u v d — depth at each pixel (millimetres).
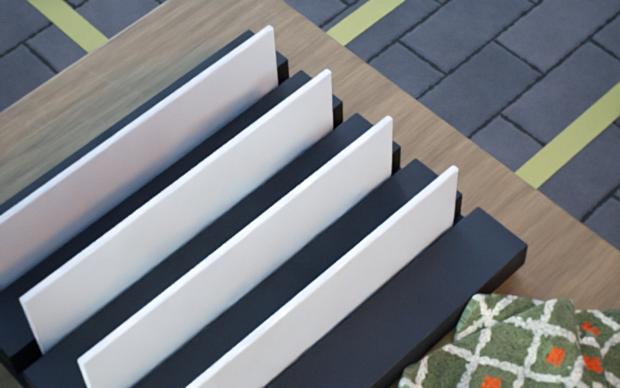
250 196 666
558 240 677
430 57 1938
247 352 568
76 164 630
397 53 1946
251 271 626
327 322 613
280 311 574
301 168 675
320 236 649
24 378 627
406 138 723
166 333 601
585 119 1852
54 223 642
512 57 1931
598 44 1940
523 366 605
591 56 1926
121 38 779
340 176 634
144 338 588
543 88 1892
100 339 618
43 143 732
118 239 608
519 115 1863
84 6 2035
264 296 629
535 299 656
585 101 1873
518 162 1811
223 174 642
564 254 671
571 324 613
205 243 649
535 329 614
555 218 685
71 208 645
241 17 786
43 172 719
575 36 1952
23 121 742
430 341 619
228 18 785
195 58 767
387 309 621
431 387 610
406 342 610
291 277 635
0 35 2005
